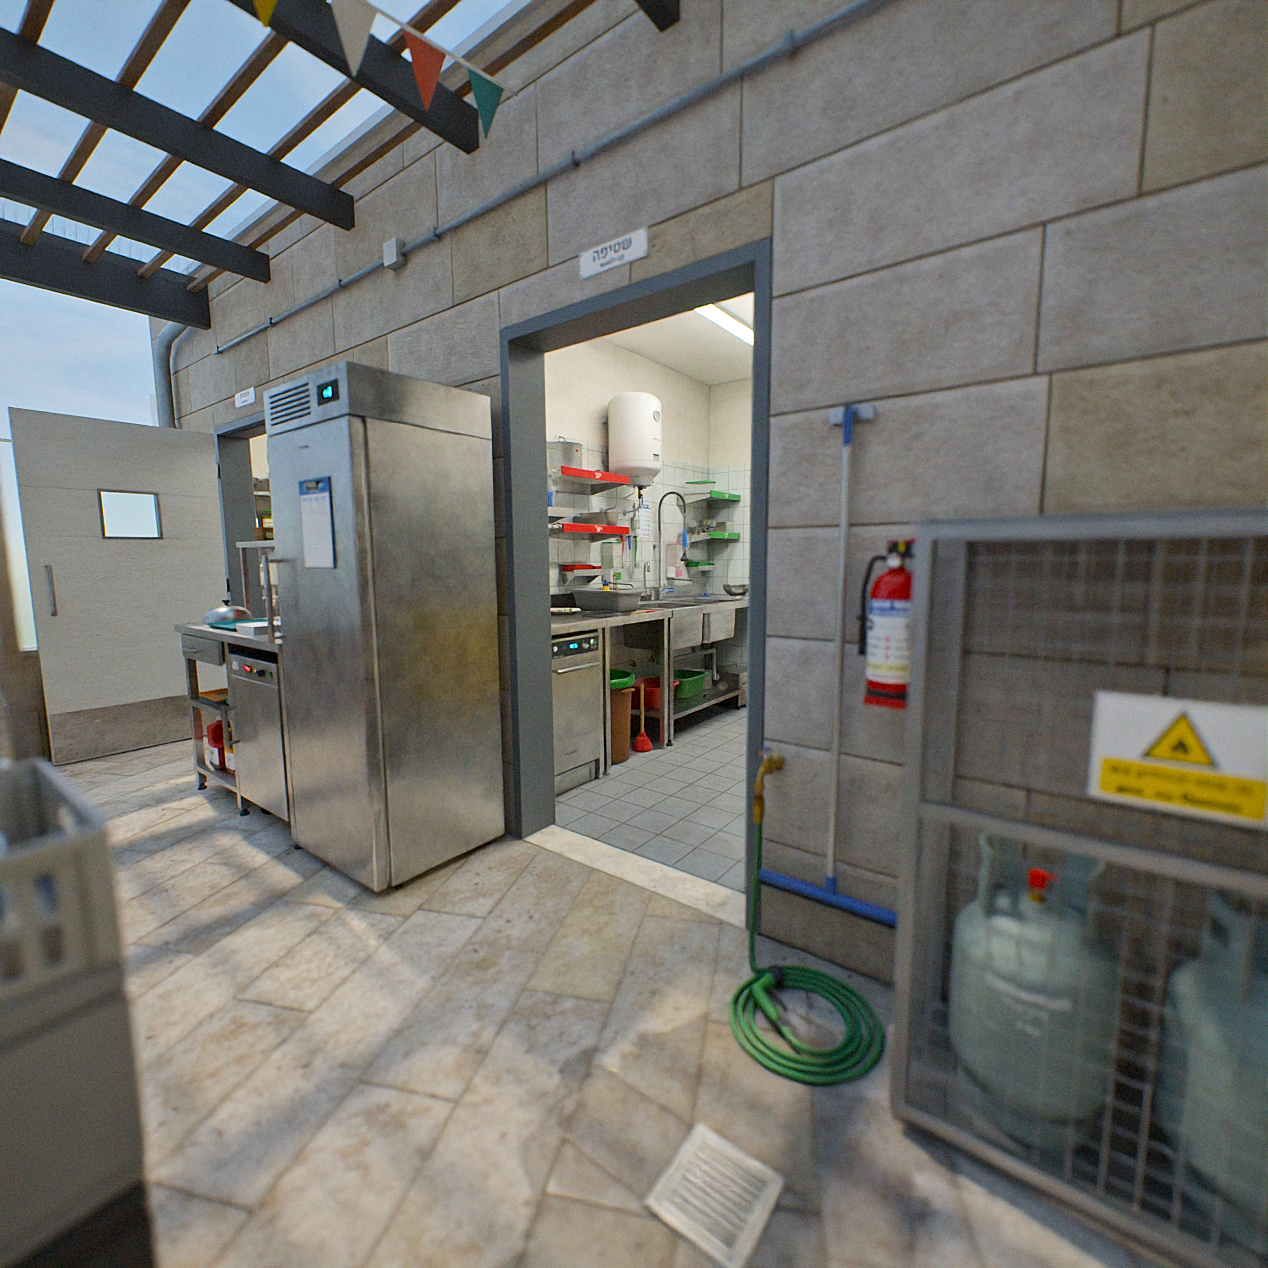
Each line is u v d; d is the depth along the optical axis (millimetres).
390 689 2160
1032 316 1392
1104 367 1324
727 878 2330
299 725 2408
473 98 2403
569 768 3154
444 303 2630
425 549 2237
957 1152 1258
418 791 2280
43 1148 683
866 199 1579
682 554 4557
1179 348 1250
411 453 2166
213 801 3102
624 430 3943
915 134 1497
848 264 1621
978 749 1522
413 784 2260
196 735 3220
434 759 2327
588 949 1915
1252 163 1165
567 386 3847
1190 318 1236
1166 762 972
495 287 2431
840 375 1661
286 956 1891
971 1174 1213
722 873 2367
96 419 3677
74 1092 702
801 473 1754
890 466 1608
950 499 1530
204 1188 1195
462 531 2362
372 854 2157
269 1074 1459
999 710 1510
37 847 662
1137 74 1248
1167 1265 1056
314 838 2426
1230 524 903
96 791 3246
